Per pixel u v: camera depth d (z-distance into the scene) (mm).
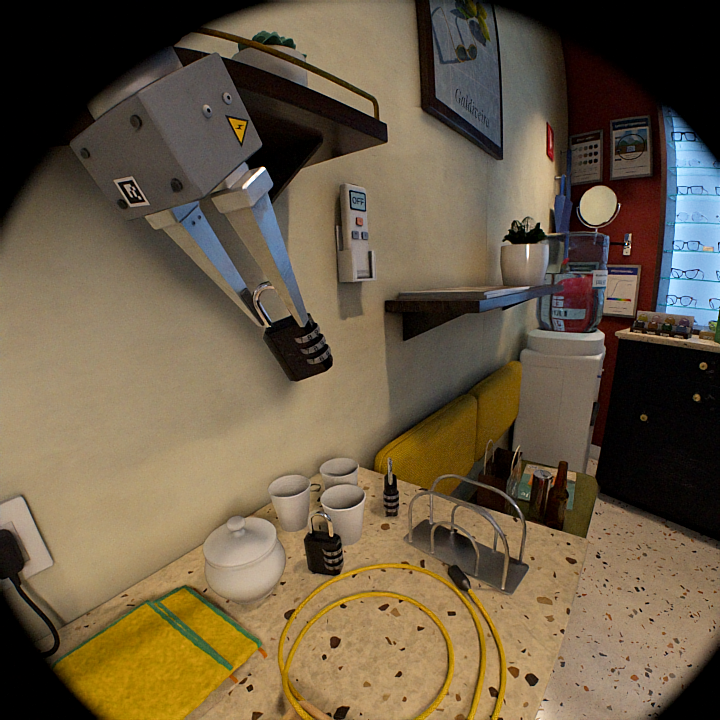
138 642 312
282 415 560
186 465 444
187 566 434
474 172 974
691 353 1431
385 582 404
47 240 286
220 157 169
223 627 342
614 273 1977
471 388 1115
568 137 1968
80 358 331
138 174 161
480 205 1039
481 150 992
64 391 323
